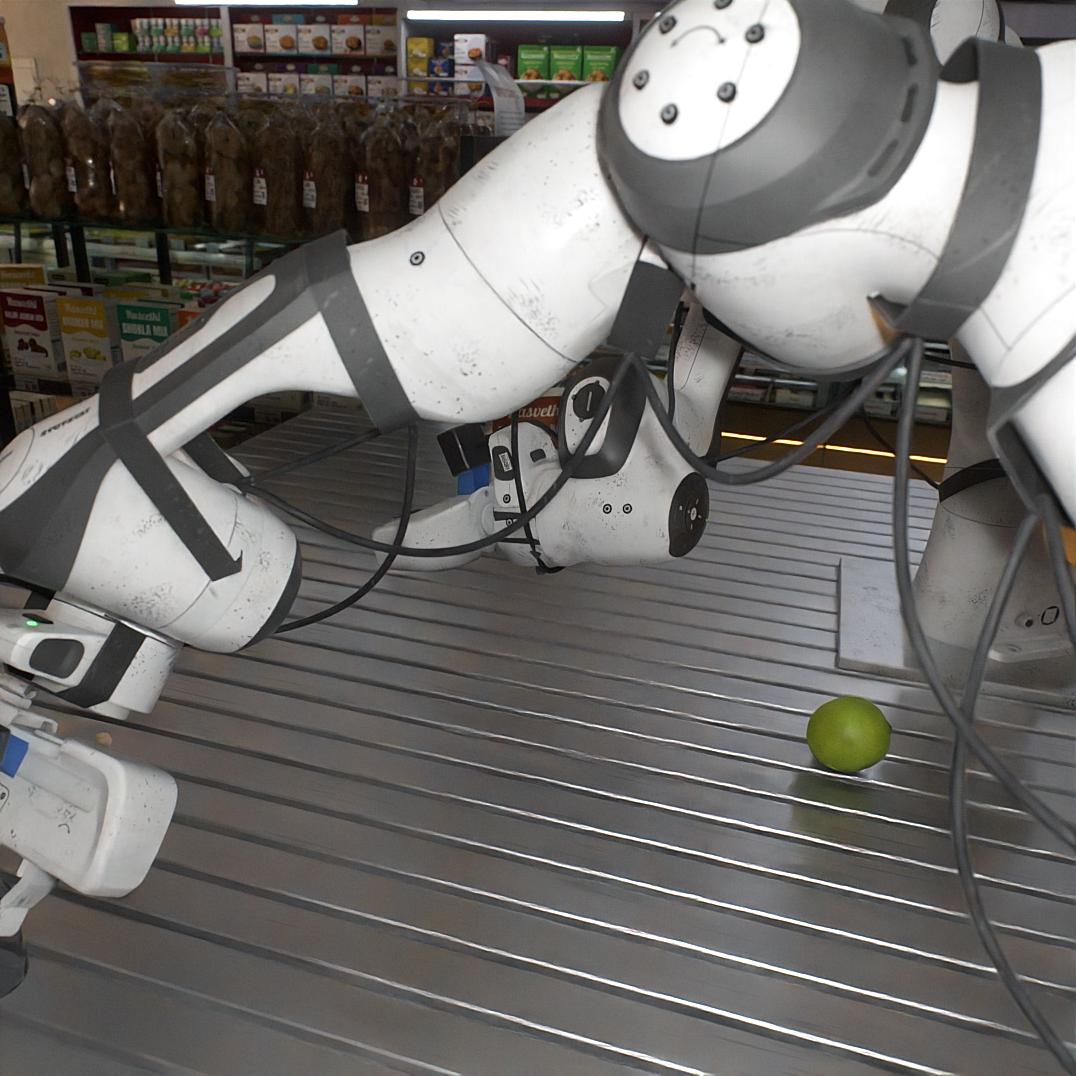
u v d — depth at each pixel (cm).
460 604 111.9
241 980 61.5
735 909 69.1
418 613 109.0
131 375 48.5
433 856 72.7
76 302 206.5
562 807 78.5
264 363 46.0
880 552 130.5
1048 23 447.3
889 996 62.3
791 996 62.0
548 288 44.3
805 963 64.5
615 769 83.5
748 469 161.5
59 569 49.5
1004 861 74.5
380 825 76.5
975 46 34.7
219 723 87.7
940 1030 60.0
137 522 50.3
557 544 81.1
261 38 537.4
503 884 70.2
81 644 56.9
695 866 72.7
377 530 84.0
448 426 178.3
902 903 70.3
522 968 64.4
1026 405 32.4
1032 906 70.2
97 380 212.8
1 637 54.1
